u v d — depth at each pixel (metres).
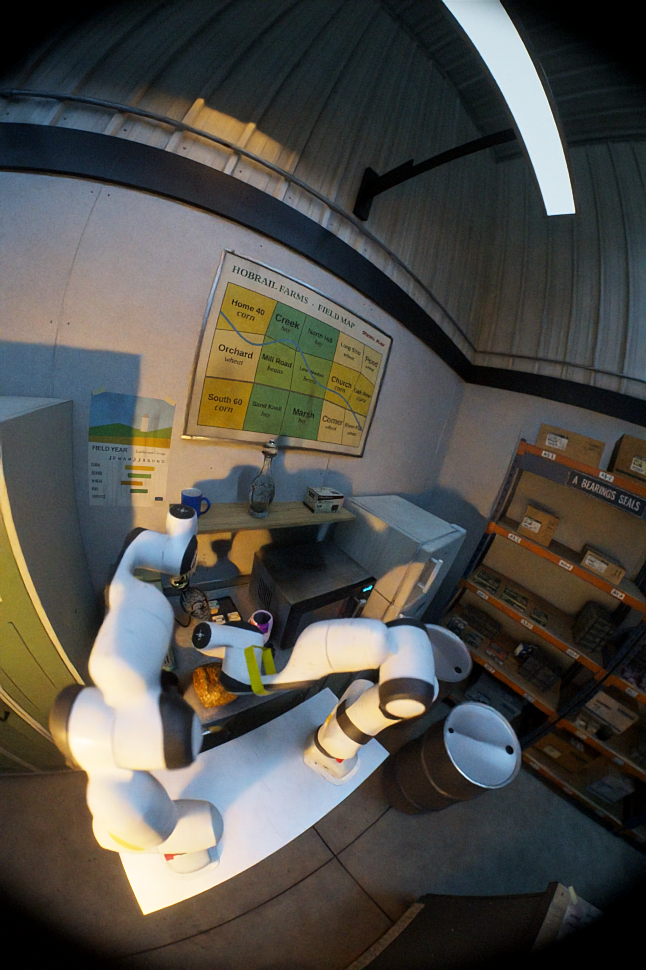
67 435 0.539
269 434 1.029
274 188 0.596
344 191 0.724
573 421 1.225
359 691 0.550
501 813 0.504
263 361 0.891
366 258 0.921
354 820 0.617
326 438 1.215
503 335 1.598
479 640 1.381
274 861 0.376
